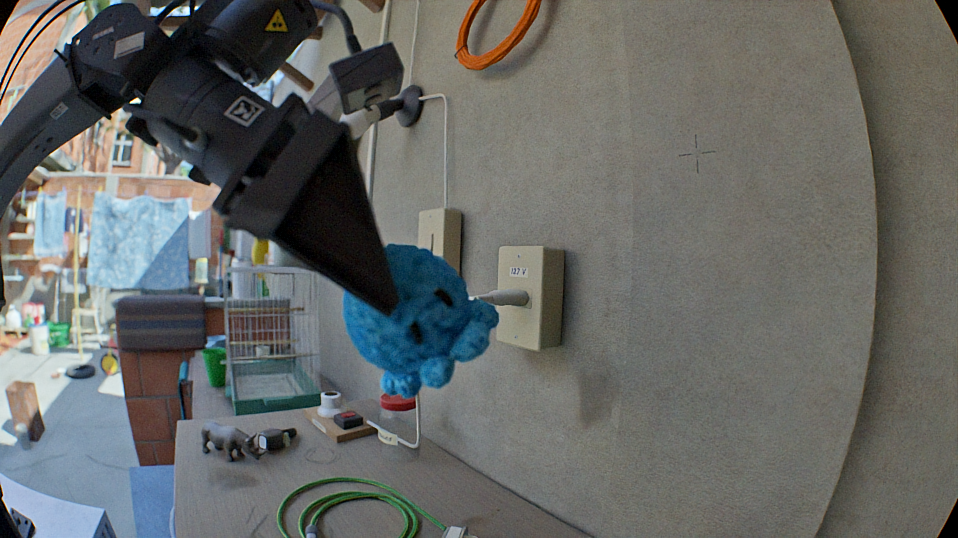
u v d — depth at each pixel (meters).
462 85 0.617
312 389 0.961
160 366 1.207
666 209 0.291
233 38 0.178
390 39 0.854
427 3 0.721
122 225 3.031
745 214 0.240
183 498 0.370
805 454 0.191
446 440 0.644
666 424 0.284
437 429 0.665
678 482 0.269
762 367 0.227
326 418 0.692
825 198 0.191
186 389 1.281
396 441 0.574
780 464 0.205
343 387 1.049
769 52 0.209
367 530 0.398
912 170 0.163
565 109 0.452
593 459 0.413
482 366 0.570
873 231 0.163
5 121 0.104
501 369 0.538
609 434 0.399
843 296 0.182
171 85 0.166
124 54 0.146
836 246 0.186
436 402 0.666
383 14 0.905
